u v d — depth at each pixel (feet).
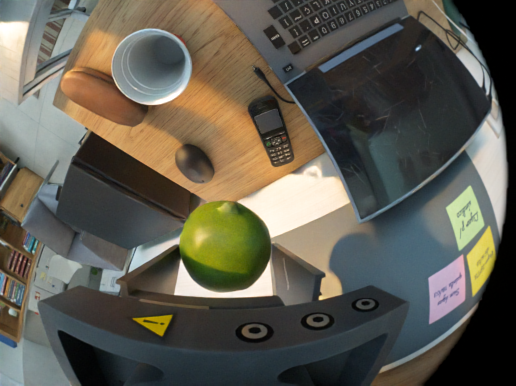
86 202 1.535
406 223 0.540
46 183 4.143
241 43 0.727
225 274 0.319
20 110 3.335
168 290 0.311
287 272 0.276
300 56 0.701
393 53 0.416
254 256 0.324
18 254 3.633
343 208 0.886
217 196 1.594
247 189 1.513
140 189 1.535
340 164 0.573
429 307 0.209
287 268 0.279
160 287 0.274
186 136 1.148
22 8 0.353
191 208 2.129
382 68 0.468
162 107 1.001
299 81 0.756
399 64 0.401
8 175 4.049
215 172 1.378
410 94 0.376
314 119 0.677
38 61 2.492
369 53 0.510
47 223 3.852
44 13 0.499
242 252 0.319
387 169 0.442
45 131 3.938
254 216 0.373
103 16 0.596
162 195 1.681
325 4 0.473
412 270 0.405
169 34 0.433
